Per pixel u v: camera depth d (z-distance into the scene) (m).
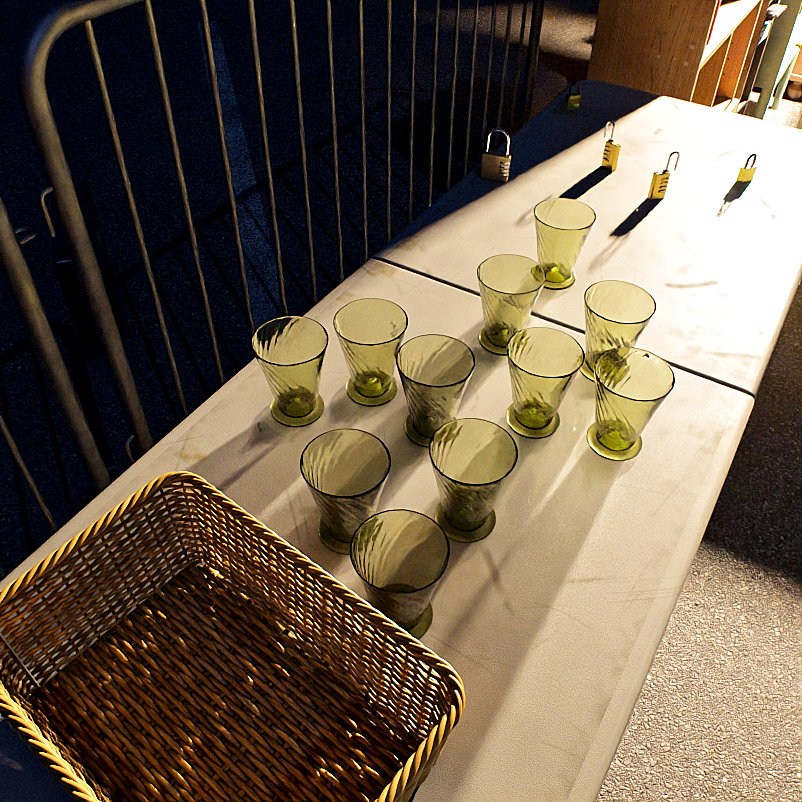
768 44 2.772
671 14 1.730
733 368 1.027
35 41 0.993
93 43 1.080
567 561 0.801
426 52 3.895
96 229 2.125
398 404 0.968
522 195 1.356
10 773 0.636
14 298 1.129
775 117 3.402
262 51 3.881
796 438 1.954
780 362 2.171
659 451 0.916
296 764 0.643
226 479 0.876
